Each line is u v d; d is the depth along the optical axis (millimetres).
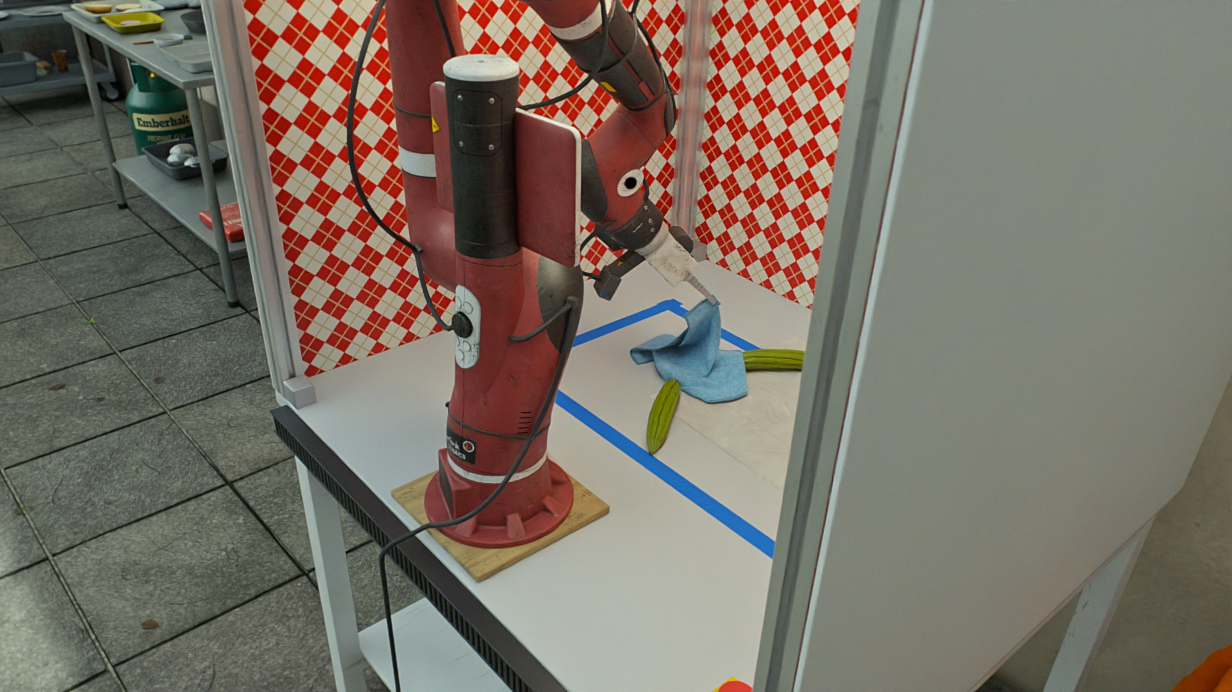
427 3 1141
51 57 5893
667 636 1155
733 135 1902
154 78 4390
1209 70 780
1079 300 804
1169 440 1246
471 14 1542
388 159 1552
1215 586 1729
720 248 2035
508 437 1212
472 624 1166
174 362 3253
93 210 4342
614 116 1390
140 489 2676
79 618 2269
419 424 1518
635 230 1446
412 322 1723
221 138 4815
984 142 579
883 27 515
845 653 787
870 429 641
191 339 3387
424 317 1736
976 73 539
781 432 1528
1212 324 1139
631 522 1332
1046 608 1184
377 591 2370
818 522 674
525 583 1224
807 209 1818
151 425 2939
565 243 1068
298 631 2253
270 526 2562
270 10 1332
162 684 2110
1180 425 1252
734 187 1946
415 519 1317
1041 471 934
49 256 3922
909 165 533
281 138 1419
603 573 1244
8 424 2918
